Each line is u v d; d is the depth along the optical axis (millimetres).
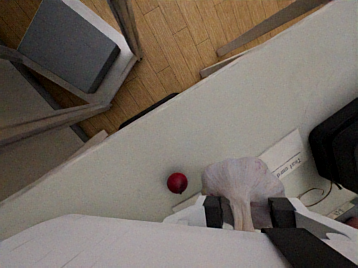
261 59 158
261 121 181
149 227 56
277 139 194
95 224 63
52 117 384
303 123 196
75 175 151
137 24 829
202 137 169
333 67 181
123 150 154
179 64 937
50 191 150
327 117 202
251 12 941
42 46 578
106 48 624
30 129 288
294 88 177
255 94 168
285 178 219
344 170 183
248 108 172
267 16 969
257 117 178
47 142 637
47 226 66
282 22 501
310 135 201
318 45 168
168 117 154
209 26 911
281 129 191
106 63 655
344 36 171
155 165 167
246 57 154
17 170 471
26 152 530
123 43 716
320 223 58
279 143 194
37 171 528
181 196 187
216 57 974
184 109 155
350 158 166
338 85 190
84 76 636
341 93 195
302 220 66
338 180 205
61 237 57
